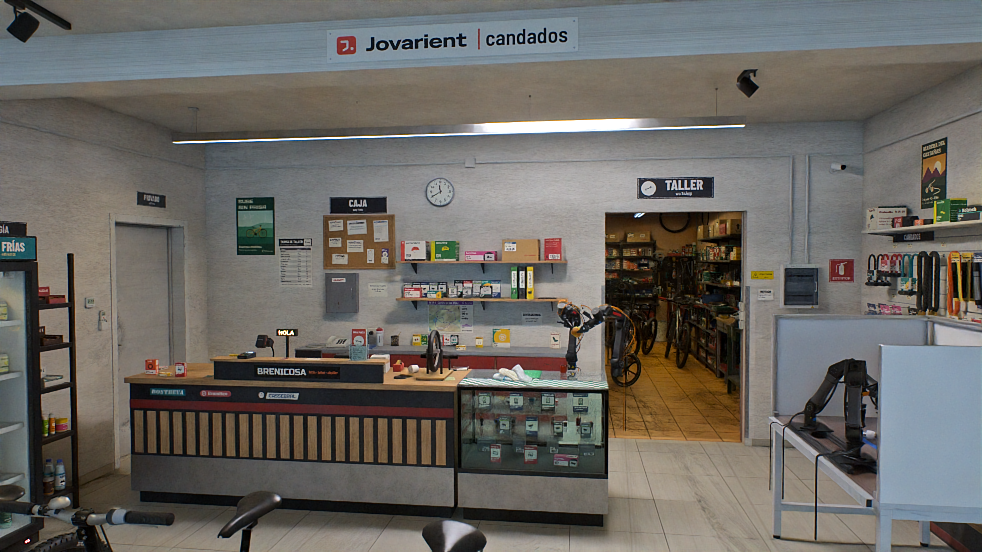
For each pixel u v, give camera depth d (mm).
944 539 4013
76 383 4600
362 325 6595
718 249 10844
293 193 6654
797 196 5985
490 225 6385
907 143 5100
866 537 4095
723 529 4222
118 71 3571
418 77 3533
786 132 5981
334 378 4428
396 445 4395
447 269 6457
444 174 6432
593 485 4225
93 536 1858
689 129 6099
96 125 5253
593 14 3211
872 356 4018
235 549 3949
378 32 3358
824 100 5143
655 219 14336
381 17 3356
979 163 4182
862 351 4025
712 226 10867
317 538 4101
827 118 5805
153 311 6205
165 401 4624
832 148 5931
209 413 4584
